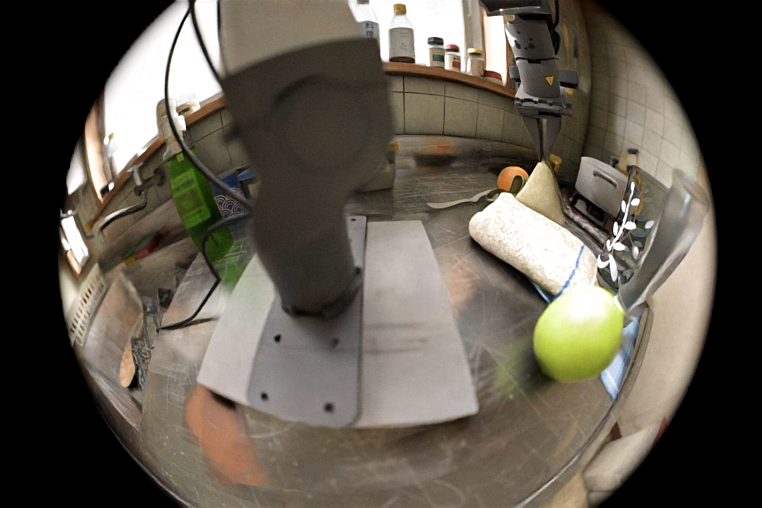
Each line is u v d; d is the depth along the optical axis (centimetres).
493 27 20.5
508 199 21.6
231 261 19.9
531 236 16.2
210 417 5.9
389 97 6.0
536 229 17.4
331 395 7.7
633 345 6.2
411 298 13.7
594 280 11.3
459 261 18.9
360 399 8.0
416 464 6.0
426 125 36.4
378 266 16.5
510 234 16.7
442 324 11.9
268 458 5.2
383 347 10.8
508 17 14.8
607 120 27.5
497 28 19.8
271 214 5.9
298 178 5.7
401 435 7.6
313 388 7.9
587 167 23.3
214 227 9.5
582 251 14.2
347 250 11.3
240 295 13.8
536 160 47.3
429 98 32.2
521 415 7.1
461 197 31.6
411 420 7.3
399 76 27.9
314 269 9.4
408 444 7.1
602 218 25.2
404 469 5.7
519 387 8.7
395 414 7.6
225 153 27.3
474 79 27.6
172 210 26.0
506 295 15.1
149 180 16.6
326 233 9.0
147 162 16.2
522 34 6.7
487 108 35.2
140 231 22.2
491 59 29.7
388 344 11.0
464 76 27.0
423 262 16.7
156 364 6.7
